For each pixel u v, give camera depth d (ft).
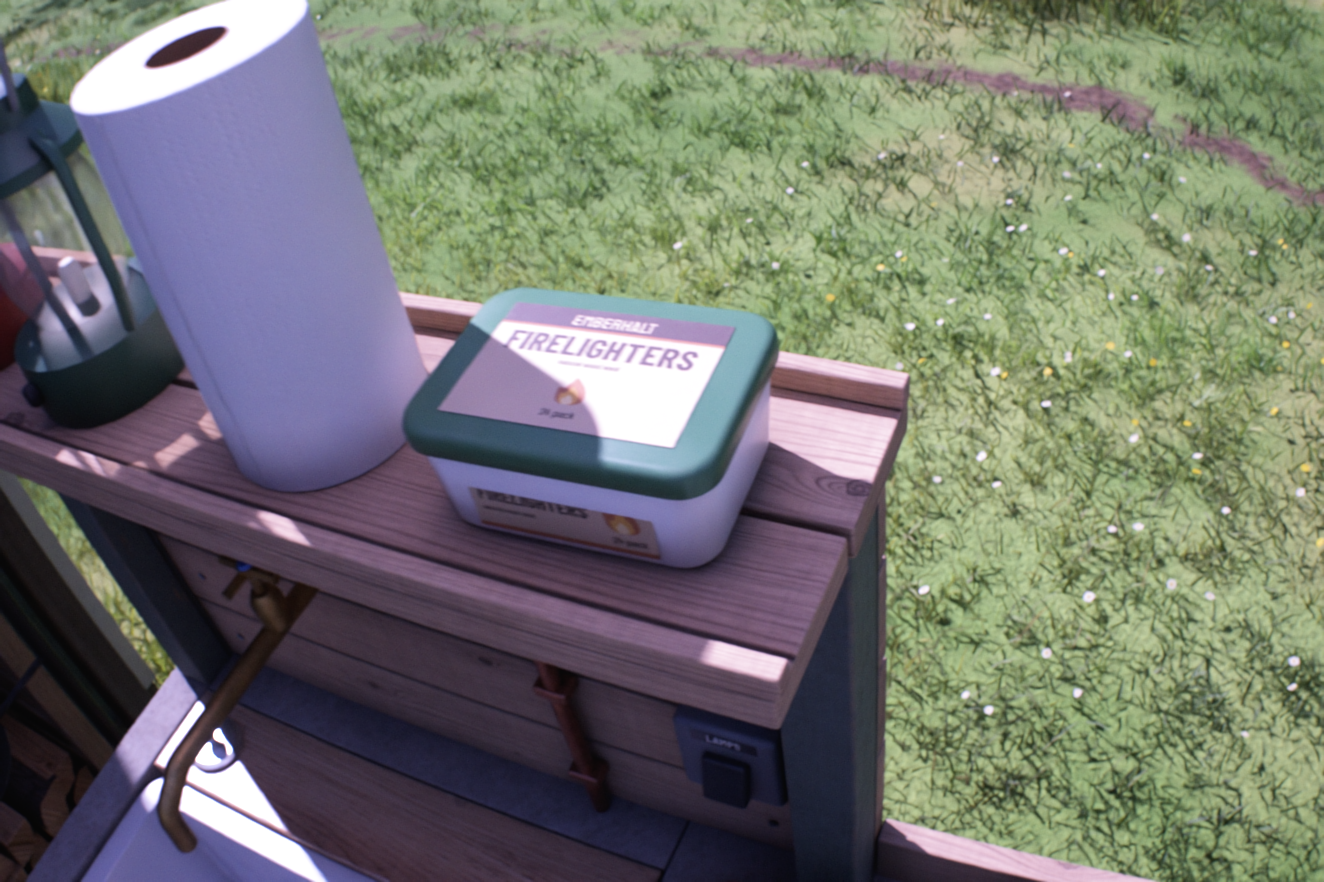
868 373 1.803
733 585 1.594
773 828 2.994
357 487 1.850
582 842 3.182
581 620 1.517
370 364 1.779
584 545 1.655
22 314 2.330
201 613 3.668
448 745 3.477
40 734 5.910
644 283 12.041
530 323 1.719
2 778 3.375
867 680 2.153
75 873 3.218
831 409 1.831
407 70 17.852
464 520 1.760
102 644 6.167
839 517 1.660
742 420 1.526
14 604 3.627
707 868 3.060
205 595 3.588
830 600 1.606
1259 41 14.976
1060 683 7.782
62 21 25.863
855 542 1.666
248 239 1.523
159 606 3.469
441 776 3.394
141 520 1.948
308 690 3.701
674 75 15.993
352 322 1.716
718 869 3.053
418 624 3.014
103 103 1.380
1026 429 9.656
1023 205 12.431
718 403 1.528
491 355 1.674
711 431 1.490
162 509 1.863
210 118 1.389
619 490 1.494
